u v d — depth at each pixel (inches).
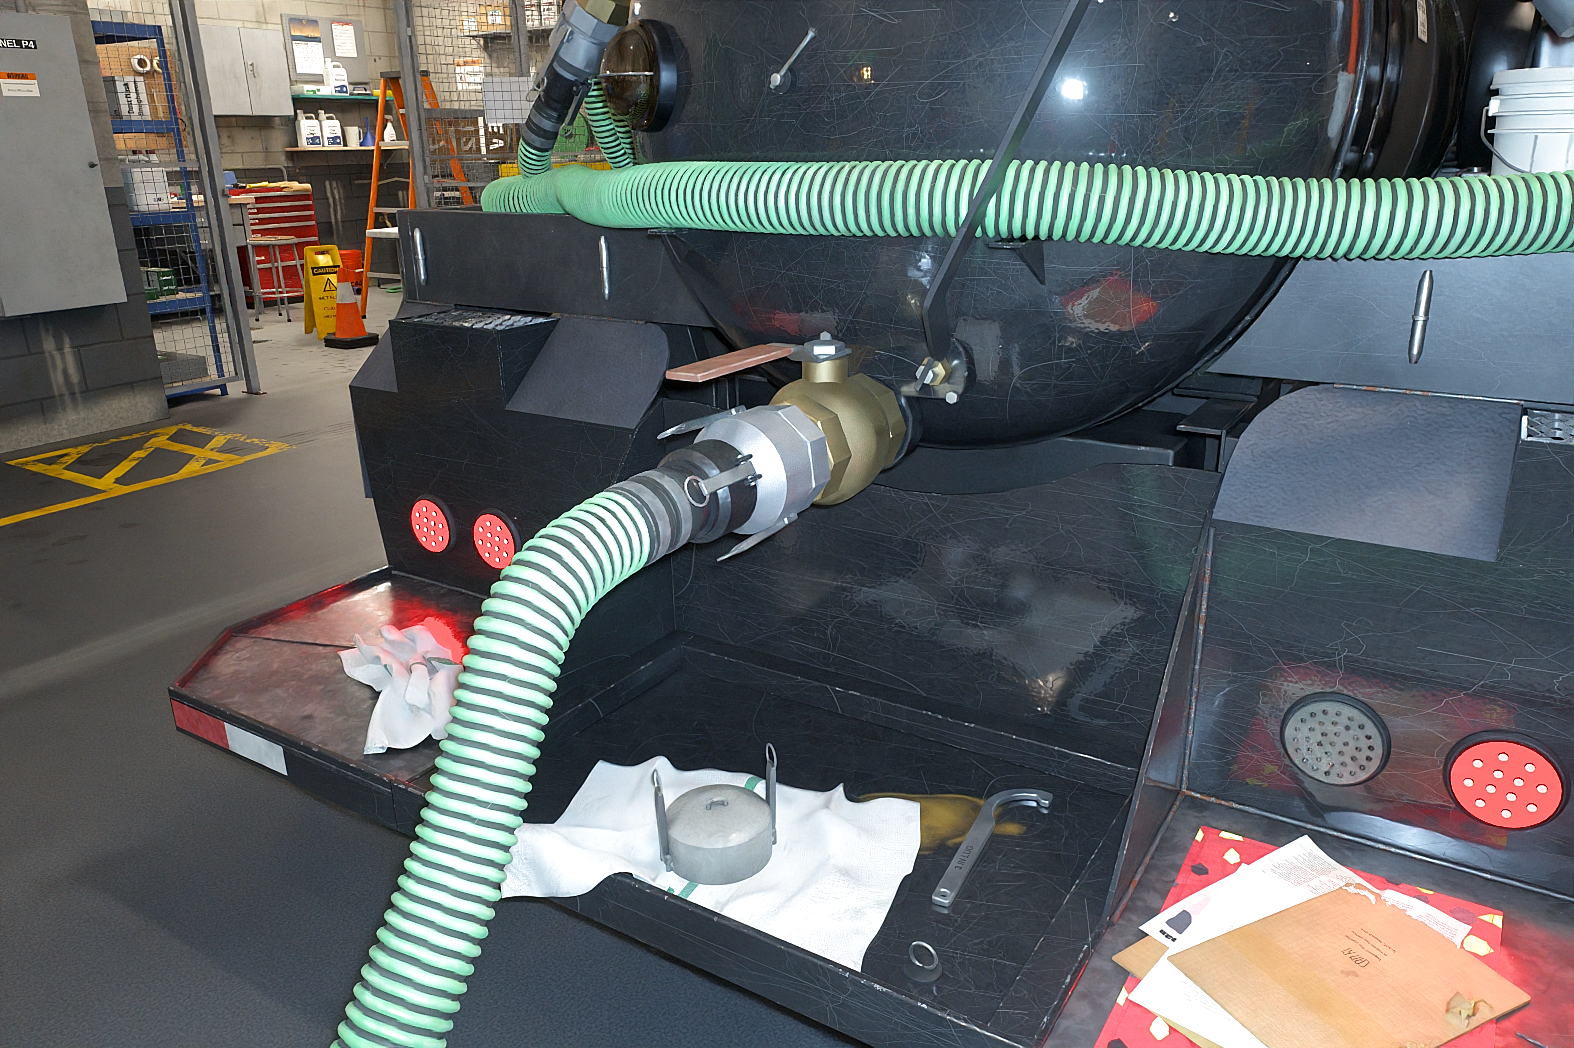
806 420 53.88
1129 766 62.62
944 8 50.89
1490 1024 44.27
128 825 86.92
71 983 70.55
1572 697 49.04
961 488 73.22
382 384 87.51
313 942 73.84
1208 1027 44.13
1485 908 50.82
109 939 74.42
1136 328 55.92
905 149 53.64
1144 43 49.17
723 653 77.15
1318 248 49.10
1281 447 55.97
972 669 68.52
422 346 83.14
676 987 69.42
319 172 390.24
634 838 58.22
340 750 65.72
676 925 51.68
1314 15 49.83
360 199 405.61
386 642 78.80
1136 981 46.82
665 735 70.32
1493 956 47.87
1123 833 51.16
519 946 73.18
